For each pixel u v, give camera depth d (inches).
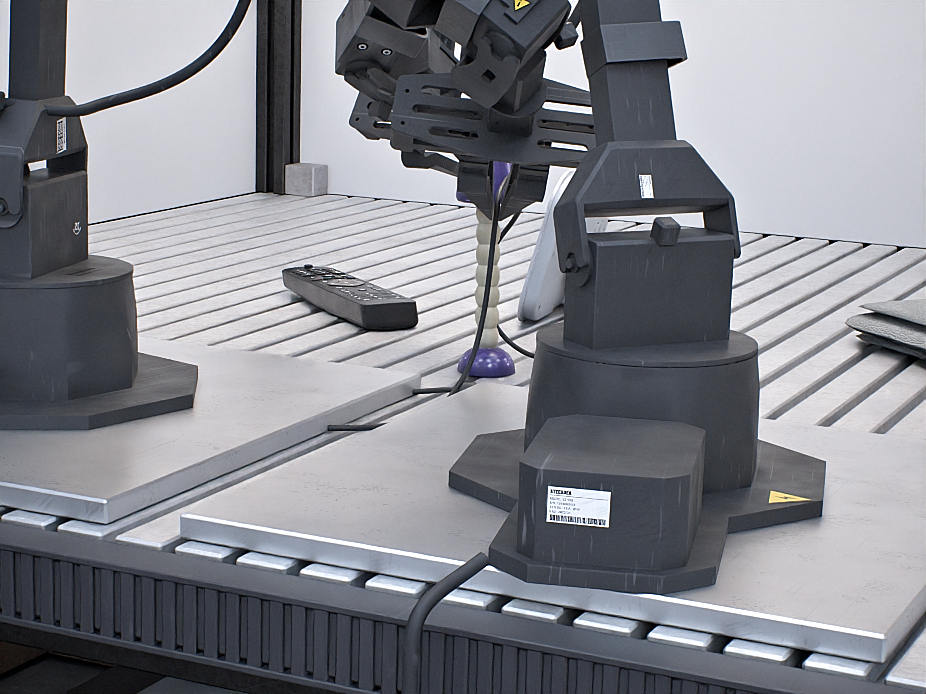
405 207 92.19
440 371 57.99
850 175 85.00
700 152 87.68
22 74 49.22
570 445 39.15
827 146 85.21
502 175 56.32
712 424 42.30
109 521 42.27
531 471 37.56
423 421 49.66
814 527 41.63
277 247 79.59
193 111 90.39
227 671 41.37
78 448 46.17
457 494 43.29
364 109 61.23
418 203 93.67
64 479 43.58
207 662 39.55
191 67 51.04
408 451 46.75
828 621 35.88
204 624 39.48
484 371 57.29
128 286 50.66
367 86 56.70
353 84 56.60
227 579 39.36
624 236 43.29
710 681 34.95
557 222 43.29
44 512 42.84
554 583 37.42
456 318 66.58
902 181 84.09
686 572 37.30
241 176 94.69
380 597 38.56
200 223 85.39
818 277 76.20
